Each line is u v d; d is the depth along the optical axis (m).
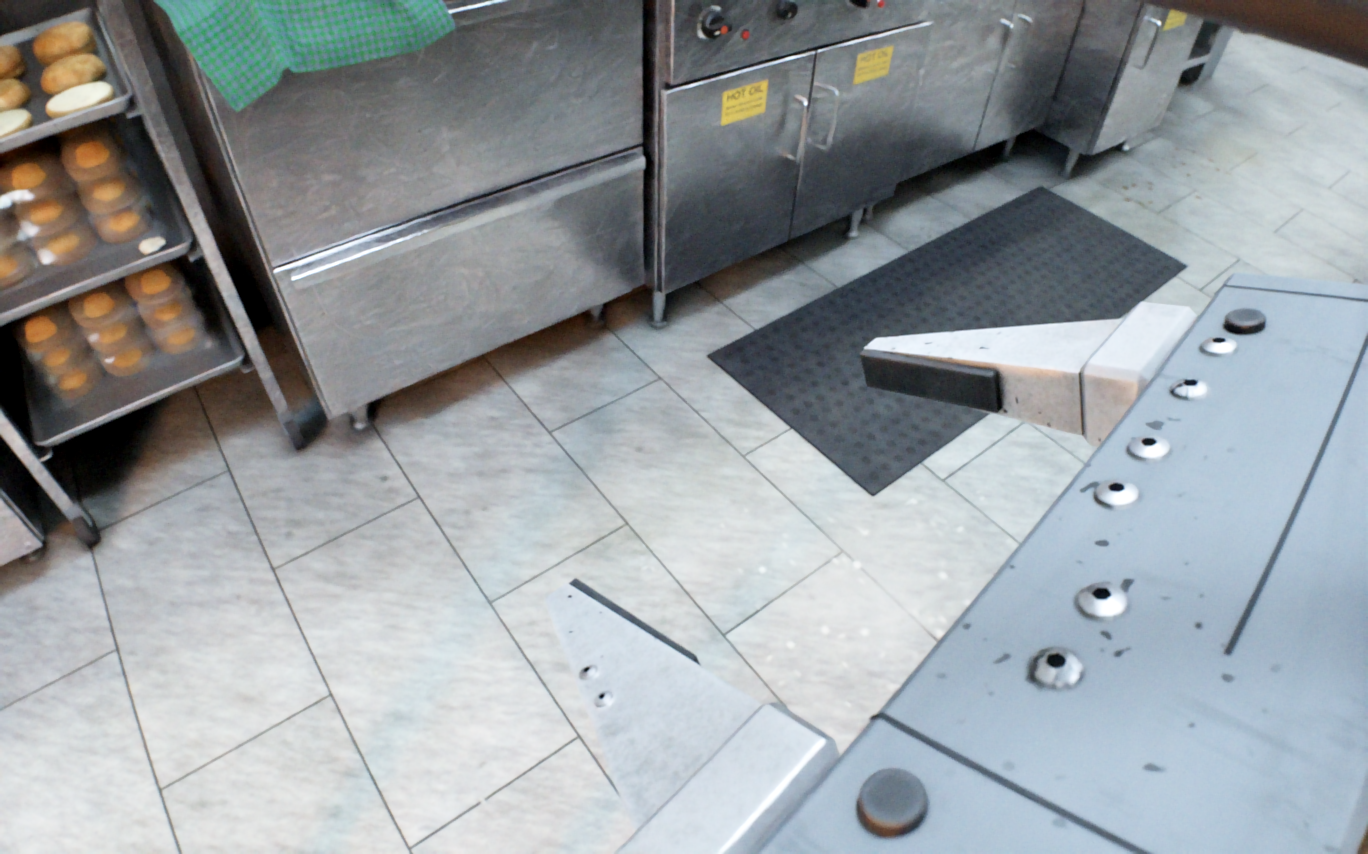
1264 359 0.106
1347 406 0.093
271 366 1.791
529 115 1.341
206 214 1.795
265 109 1.062
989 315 2.017
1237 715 0.065
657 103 1.466
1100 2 2.181
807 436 1.694
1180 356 0.113
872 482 1.611
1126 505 0.091
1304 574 0.075
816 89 1.680
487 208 1.371
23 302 1.155
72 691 1.220
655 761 0.093
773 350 1.887
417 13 1.078
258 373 1.457
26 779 1.109
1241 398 0.101
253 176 1.108
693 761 0.091
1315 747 0.060
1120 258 2.239
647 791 0.089
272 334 1.869
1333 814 0.055
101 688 1.230
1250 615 0.073
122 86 1.111
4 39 1.265
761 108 1.612
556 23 1.265
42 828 1.060
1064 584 0.084
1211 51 3.084
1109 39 2.212
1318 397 0.096
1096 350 0.138
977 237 2.274
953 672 0.079
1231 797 0.059
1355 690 0.062
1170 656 0.072
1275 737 0.062
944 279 2.120
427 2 1.090
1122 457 0.099
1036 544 0.091
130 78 1.098
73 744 1.158
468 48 1.199
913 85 1.883
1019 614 0.083
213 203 1.790
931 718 0.075
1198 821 0.058
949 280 2.117
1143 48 2.215
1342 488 0.082
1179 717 0.067
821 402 1.769
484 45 1.212
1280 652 0.068
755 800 0.082
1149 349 0.131
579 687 0.108
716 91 1.509
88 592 1.354
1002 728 0.072
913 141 2.099
